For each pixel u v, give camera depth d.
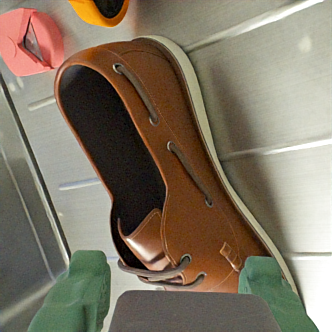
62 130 0.420
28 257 1.029
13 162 0.997
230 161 0.331
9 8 0.399
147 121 0.262
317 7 0.264
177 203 0.268
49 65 0.382
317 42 0.270
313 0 0.262
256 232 0.326
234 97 0.311
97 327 0.154
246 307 0.079
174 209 0.265
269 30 0.282
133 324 0.071
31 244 1.039
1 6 0.402
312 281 0.329
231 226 0.302
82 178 0.429
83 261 0.174
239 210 0.326
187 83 0.307
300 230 0.319
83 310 0.150
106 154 0.316
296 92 0.286
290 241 0.327
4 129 0.972
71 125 0.289
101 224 0.438
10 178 1.013
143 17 0.329
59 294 0.160
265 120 0.304
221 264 0.285
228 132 0.323
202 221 0.280
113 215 0.314
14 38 0.377
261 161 0.316
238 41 0.295
